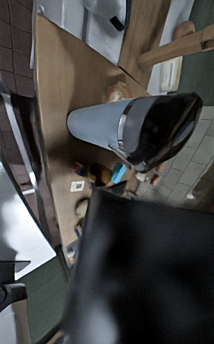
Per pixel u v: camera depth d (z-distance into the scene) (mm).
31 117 751
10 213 242
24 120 731
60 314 1038
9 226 255
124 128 90
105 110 112
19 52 526
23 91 644
